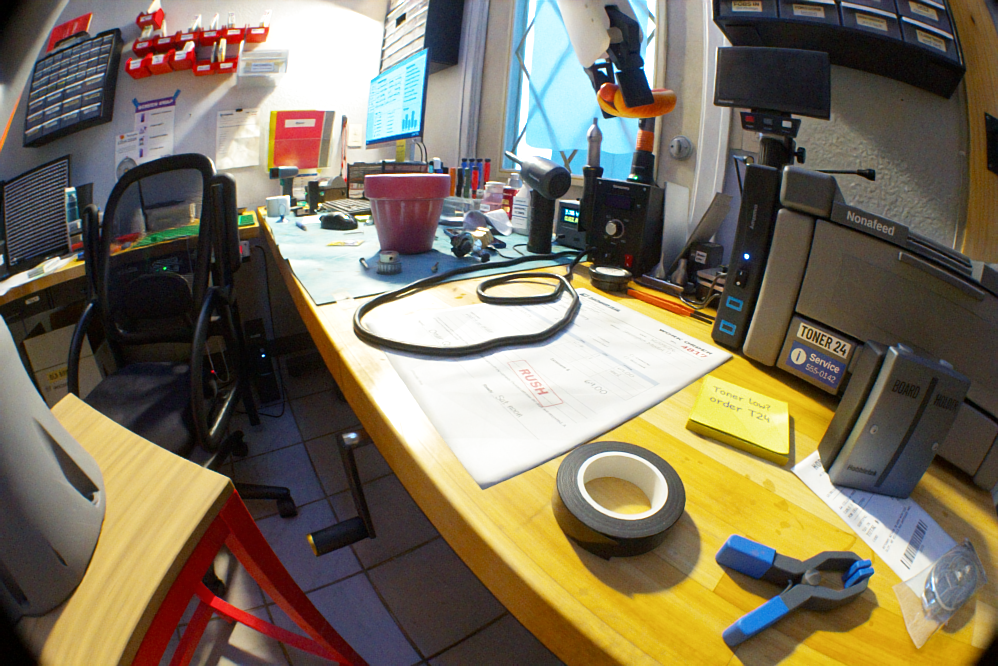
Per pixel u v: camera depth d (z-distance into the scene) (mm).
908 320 161
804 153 395
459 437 195
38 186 470
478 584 778
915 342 156
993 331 84
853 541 106
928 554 69
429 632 630
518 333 327
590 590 112
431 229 569
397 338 299
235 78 1086
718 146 650
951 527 72
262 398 1325
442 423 205
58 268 501
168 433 492
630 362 290
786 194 237
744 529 133
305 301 369
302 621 325
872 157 396
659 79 728
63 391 650
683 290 480
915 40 177
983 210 197
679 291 484
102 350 845
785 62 299
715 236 713
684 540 132
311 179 1536
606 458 167
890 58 240
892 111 323
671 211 546
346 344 281
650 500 156
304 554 765
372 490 1038
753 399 229
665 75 723
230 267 723
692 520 143
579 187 1025
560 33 916
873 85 335
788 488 153
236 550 250
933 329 140
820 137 474
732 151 637
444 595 736
